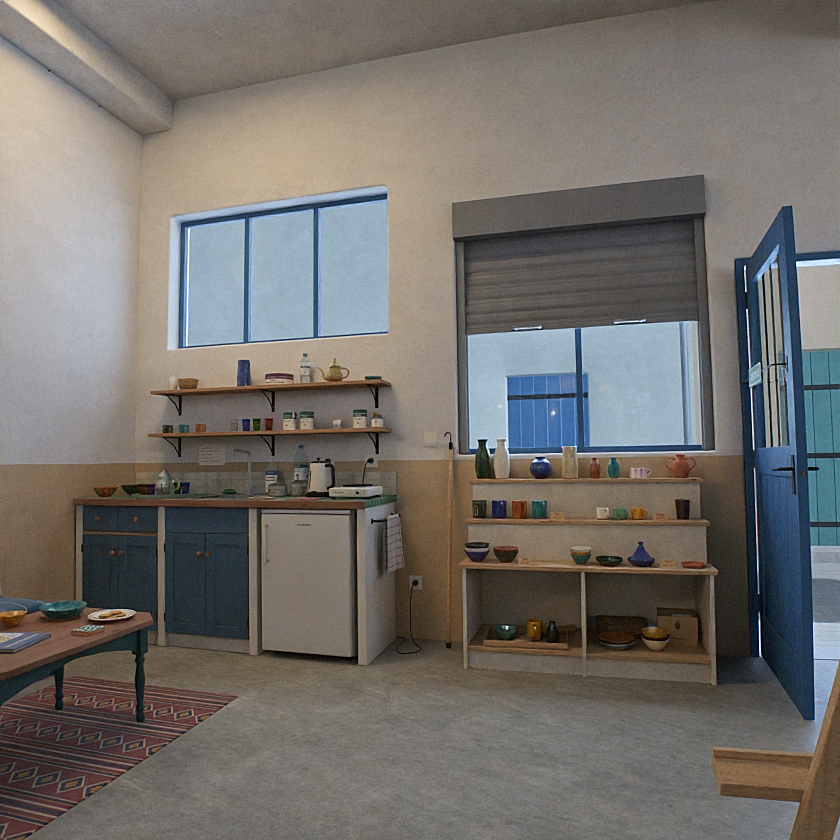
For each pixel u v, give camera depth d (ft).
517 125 12.764
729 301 11.493
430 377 12.974
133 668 10.910
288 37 12.896
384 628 12.009
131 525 12.542
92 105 13.684
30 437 11.988
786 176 11.328
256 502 11.714
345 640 11.126
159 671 10.761
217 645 12.000
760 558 10.931
